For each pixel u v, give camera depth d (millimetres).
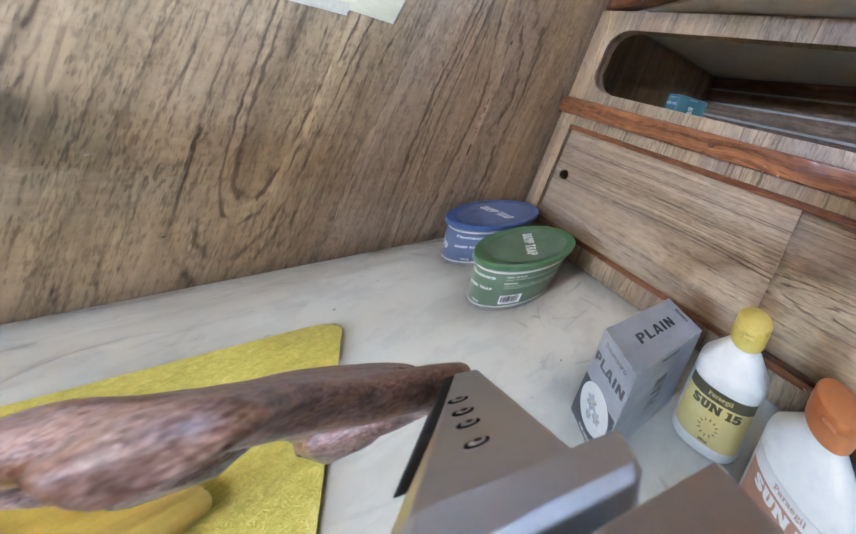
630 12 454
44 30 177
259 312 247
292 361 215
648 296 359
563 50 456
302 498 154
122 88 201
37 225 196
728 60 635
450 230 359
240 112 242
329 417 60
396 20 296
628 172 412
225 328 228
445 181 390
